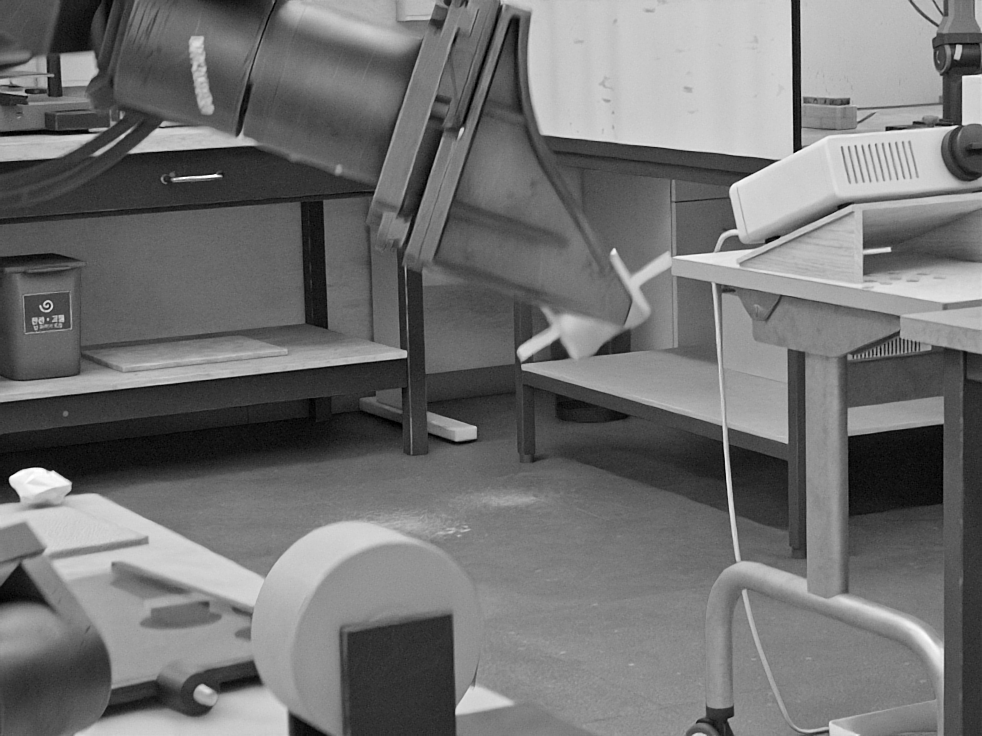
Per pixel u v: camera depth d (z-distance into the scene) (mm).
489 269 932
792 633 4279
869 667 4065
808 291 3224
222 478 5700
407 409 5887
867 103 6122
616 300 937
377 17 6394
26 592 1059
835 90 6079
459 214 914
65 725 1045
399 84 920
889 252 3488
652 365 5664
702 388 5349
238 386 5674
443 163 909
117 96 937
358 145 925
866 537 4958
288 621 1228
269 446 6060
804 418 4755
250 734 1392
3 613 1039
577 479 5581
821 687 3963
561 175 923
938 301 2997
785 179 3252
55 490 1986
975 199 3258
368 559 1233
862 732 3617
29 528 1072
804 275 3256
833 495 3281
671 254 6210
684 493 5406
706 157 4923
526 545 4971
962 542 2752
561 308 934
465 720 1332
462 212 914
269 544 5041
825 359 3258
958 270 3276
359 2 6366
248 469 5793
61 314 5584
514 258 932
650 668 4094
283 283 6366
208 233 6253
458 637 1263
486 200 929
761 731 3749
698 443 5949
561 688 3997
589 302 936
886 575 4655
